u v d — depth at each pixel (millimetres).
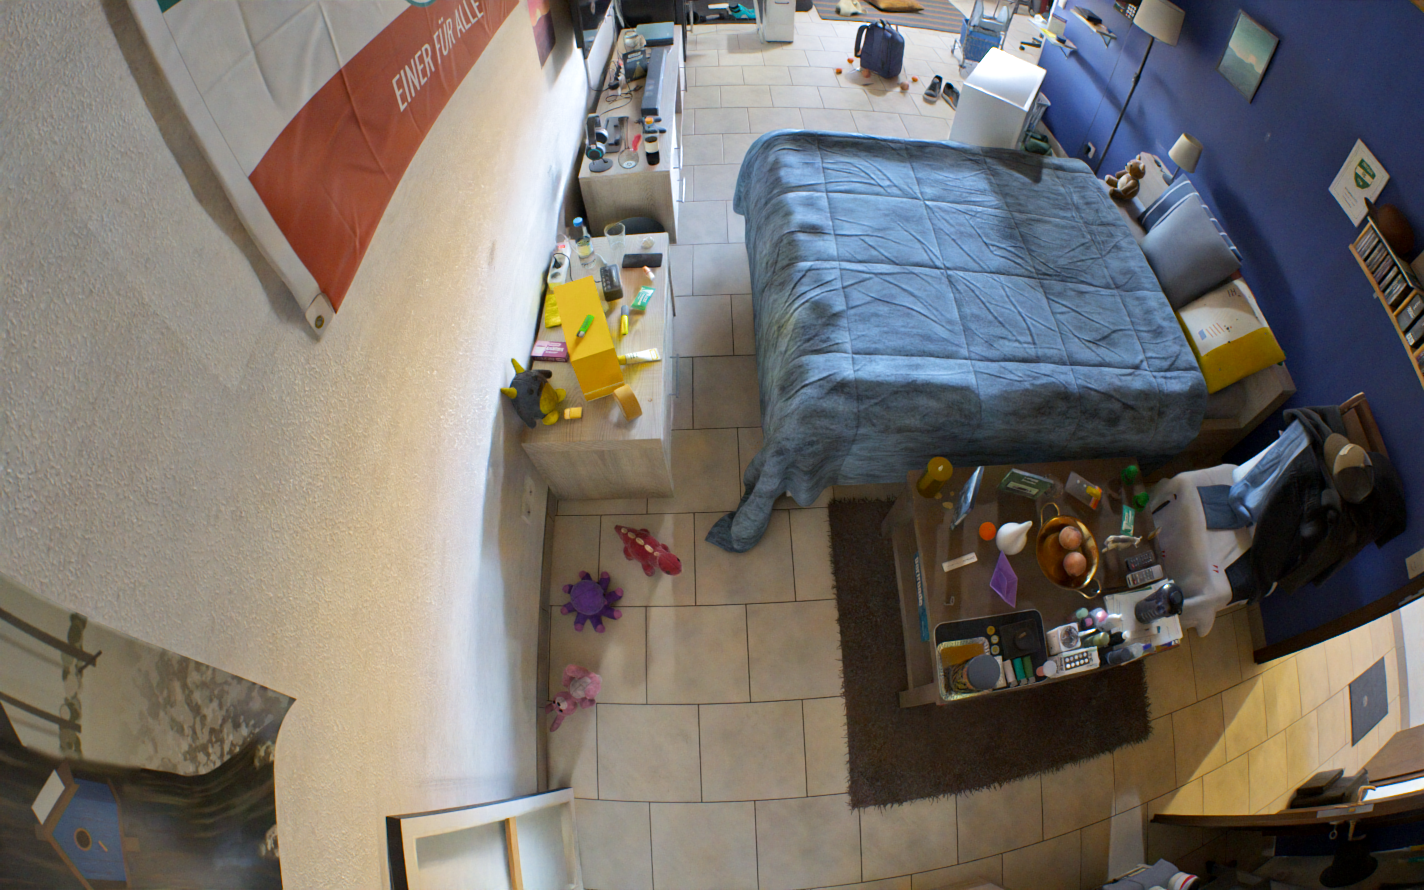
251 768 478
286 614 641
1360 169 945
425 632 1078
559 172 2204
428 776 962
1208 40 1563
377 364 955
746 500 2123
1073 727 1689
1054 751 1670
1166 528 1732
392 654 931
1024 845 1513
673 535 2097
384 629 917
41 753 147
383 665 891
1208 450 2081
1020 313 1860
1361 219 1019
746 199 2534
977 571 1564
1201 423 1746
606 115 2565
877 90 3598
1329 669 1614
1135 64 2203
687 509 2144
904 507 1806
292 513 687
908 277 1925
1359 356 1175
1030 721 1718
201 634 456
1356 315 1163
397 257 1006
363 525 890
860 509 2134
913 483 1695
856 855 1553
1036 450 1840
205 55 362
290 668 625
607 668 1870
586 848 1565
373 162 856
